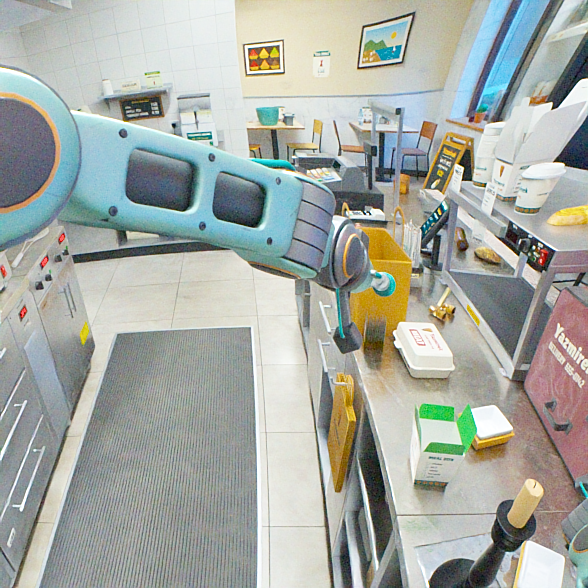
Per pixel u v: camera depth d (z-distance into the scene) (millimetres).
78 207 233
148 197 257
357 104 4659
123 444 2469
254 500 2089
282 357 2716
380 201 1869
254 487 2136
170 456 2355
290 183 295
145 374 2826
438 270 1478
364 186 1840
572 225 840
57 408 2308
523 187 891
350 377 1296
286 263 337
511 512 544
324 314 1505
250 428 2382
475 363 1112
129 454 2414
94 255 4088
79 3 2745
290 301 3125
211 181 261
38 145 184
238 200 289
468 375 1085
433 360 1057
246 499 2098
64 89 3307
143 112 3407
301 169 327
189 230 272
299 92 4726
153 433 2482
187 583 1884
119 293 3594
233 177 286
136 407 2640
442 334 1217
